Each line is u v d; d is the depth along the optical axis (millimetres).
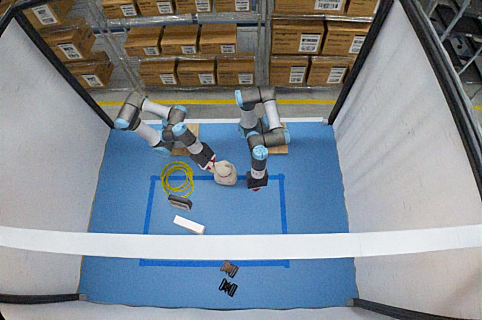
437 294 602
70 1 1864
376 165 977
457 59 2171
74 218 1181
